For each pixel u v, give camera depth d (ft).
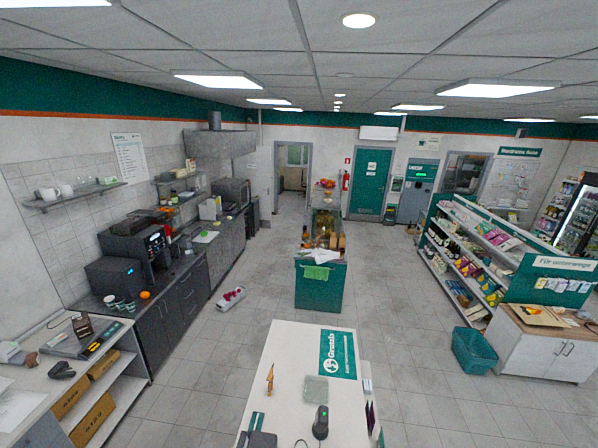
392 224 21.574
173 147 11.028
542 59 3.719
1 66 5.078
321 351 5.963
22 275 5.780
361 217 22.175
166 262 8.562
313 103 13.017
